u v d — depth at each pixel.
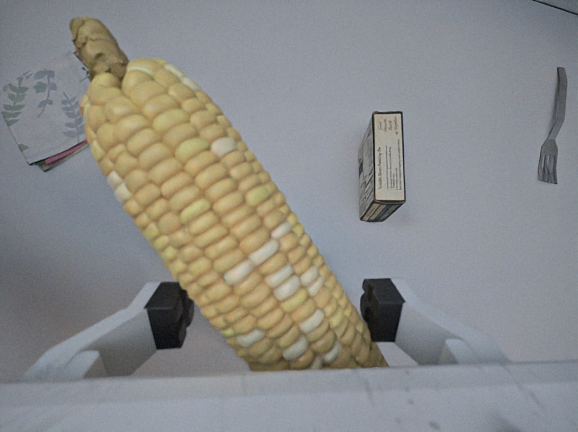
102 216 0.387
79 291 0.364
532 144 0.387
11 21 0.473
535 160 0.381
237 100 0.421
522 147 0.386
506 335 0.333
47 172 0.406
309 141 0.401
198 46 0.446
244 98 0.421
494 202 0.370
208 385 0.053
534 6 0.439
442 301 0.344
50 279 0.369
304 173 0.390
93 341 0.072
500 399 0.051
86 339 0.073
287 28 0.448
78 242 0.380
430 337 0.084
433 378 0.056
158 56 0.445
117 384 0.054
